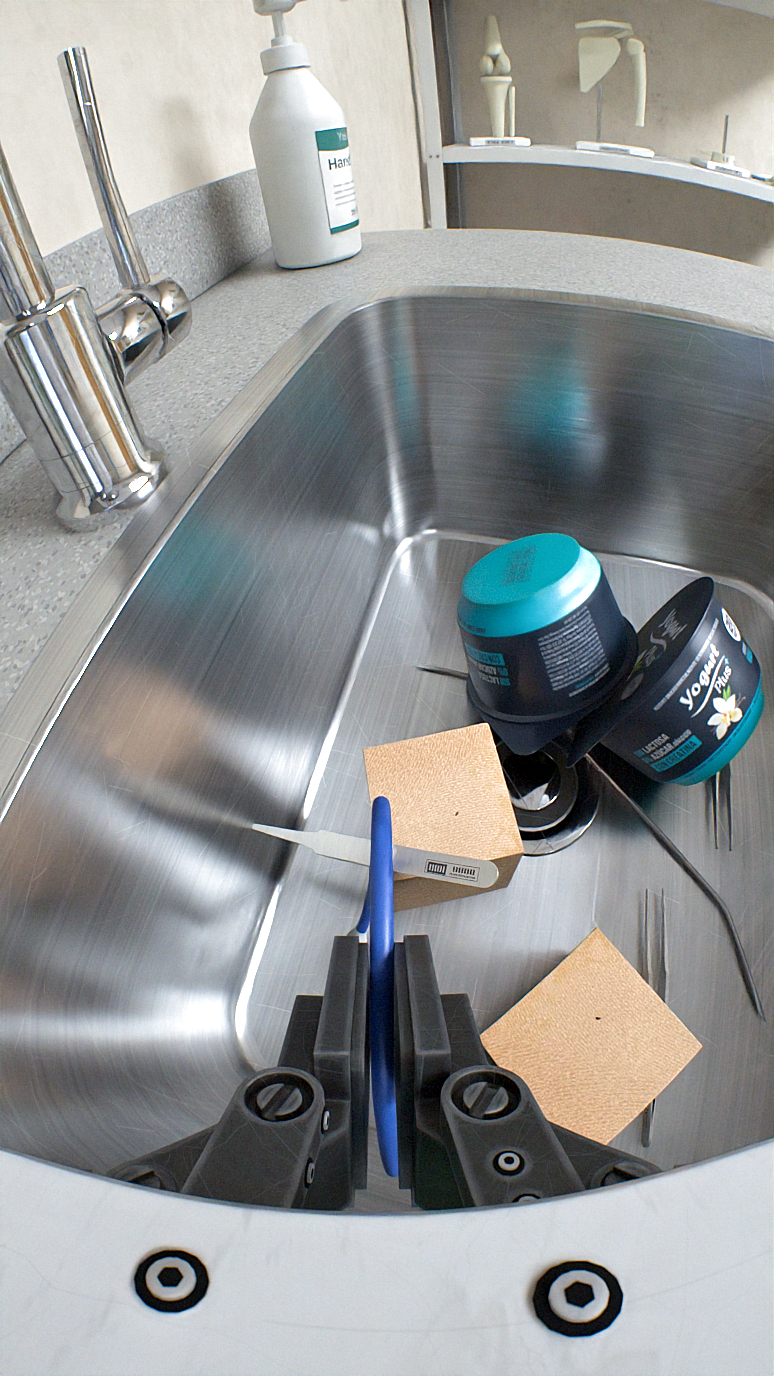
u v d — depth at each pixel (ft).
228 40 0.934
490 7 2.318
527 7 2.238
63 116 0.636
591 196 3.421
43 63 0.525
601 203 3.439
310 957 0.782
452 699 1.027
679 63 2.192
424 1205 0.175
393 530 1.253
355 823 0.908
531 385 0.957
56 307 0.402
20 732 0.401
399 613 1.172
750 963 0.655
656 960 0.696
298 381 0.742
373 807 0.427
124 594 0.482
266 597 0.744
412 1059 0.206
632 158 2.370
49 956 0.403
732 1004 0.627
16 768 0.389
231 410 0.678
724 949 0.679
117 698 0.483
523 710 0.848
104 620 0.465
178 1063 0.538
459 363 0.971
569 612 0.758
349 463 0.975
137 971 0.527
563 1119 0.449
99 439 0.513
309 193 0.994
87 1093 0.370
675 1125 0.544
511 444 1.071
